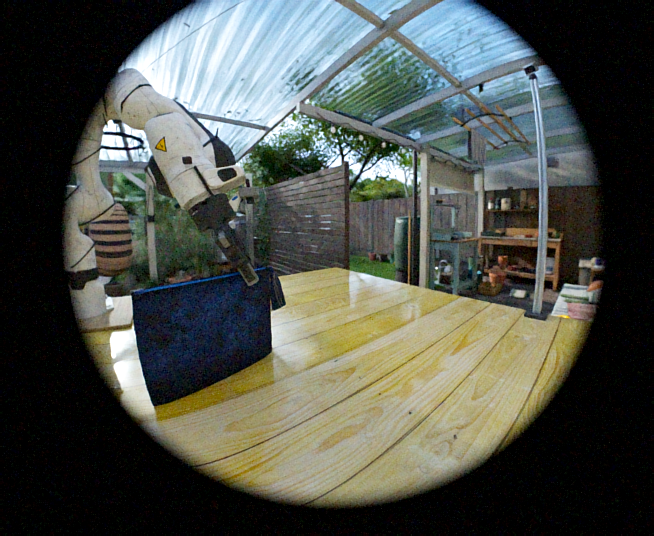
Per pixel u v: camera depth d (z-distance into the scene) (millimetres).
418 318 665
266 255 4398
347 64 1634
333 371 429
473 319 639
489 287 3814
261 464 235
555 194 3765
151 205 3588
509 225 4429
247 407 331
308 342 539
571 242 3590
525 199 4179
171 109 503
